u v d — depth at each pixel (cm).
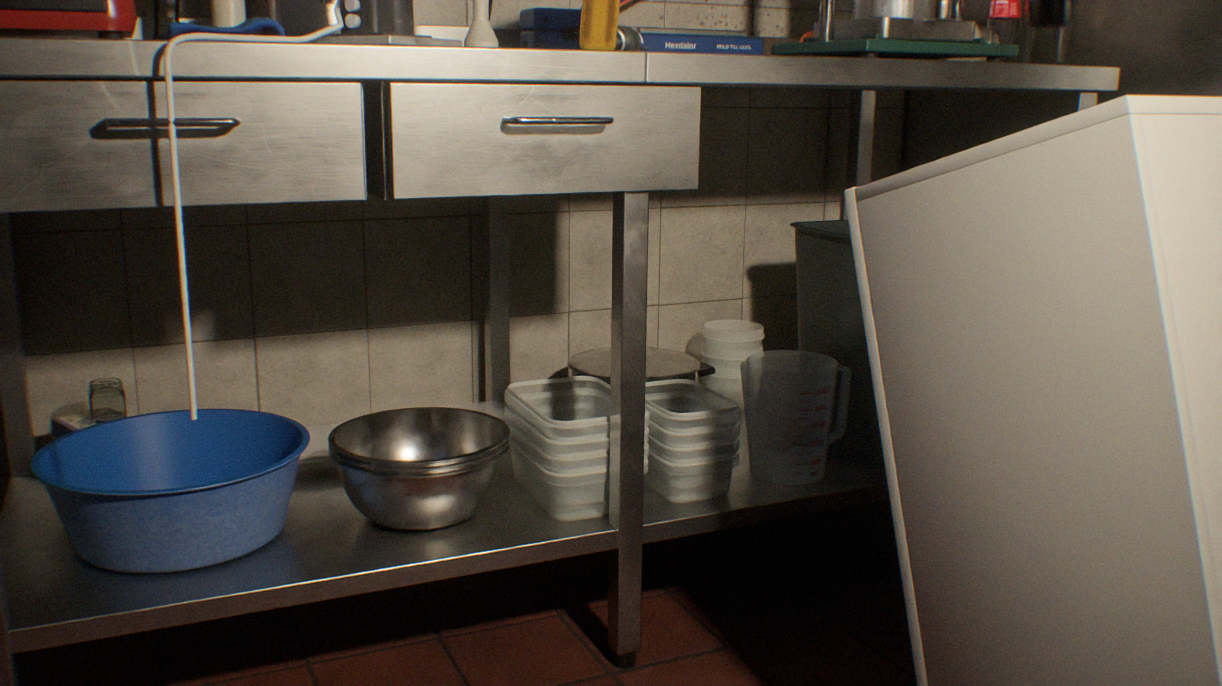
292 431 157.6
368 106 134.8
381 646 164.2
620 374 148.2
